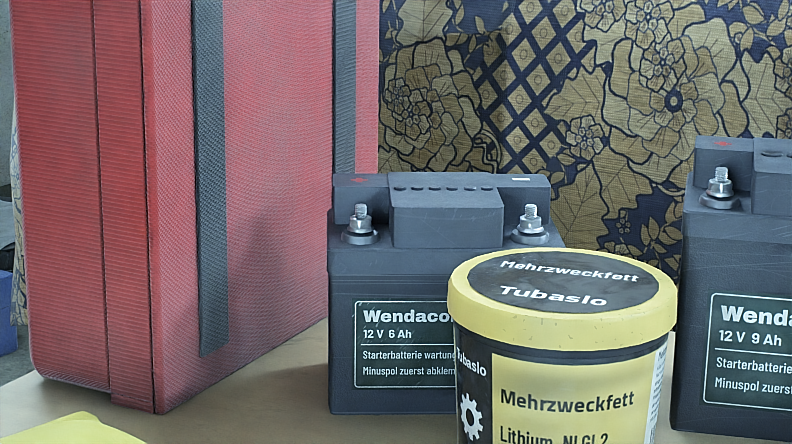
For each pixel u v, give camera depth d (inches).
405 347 28.05
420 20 48.17
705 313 27.17
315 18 31.10
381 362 28.12
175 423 27.93
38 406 28.58
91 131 27.25
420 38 48.22
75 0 26.67
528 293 24.81
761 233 26.50
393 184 28.90
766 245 26.58
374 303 27.77
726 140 28.73
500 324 24.06
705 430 27.82
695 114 43.56
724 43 42.90
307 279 32.43
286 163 30.91
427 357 28.13
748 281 26.83
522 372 24.20
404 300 27.78
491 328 24.19
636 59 44.38
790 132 42.12
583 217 46.47
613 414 24.45
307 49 31.00
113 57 26.59
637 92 44.45
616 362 24.11
